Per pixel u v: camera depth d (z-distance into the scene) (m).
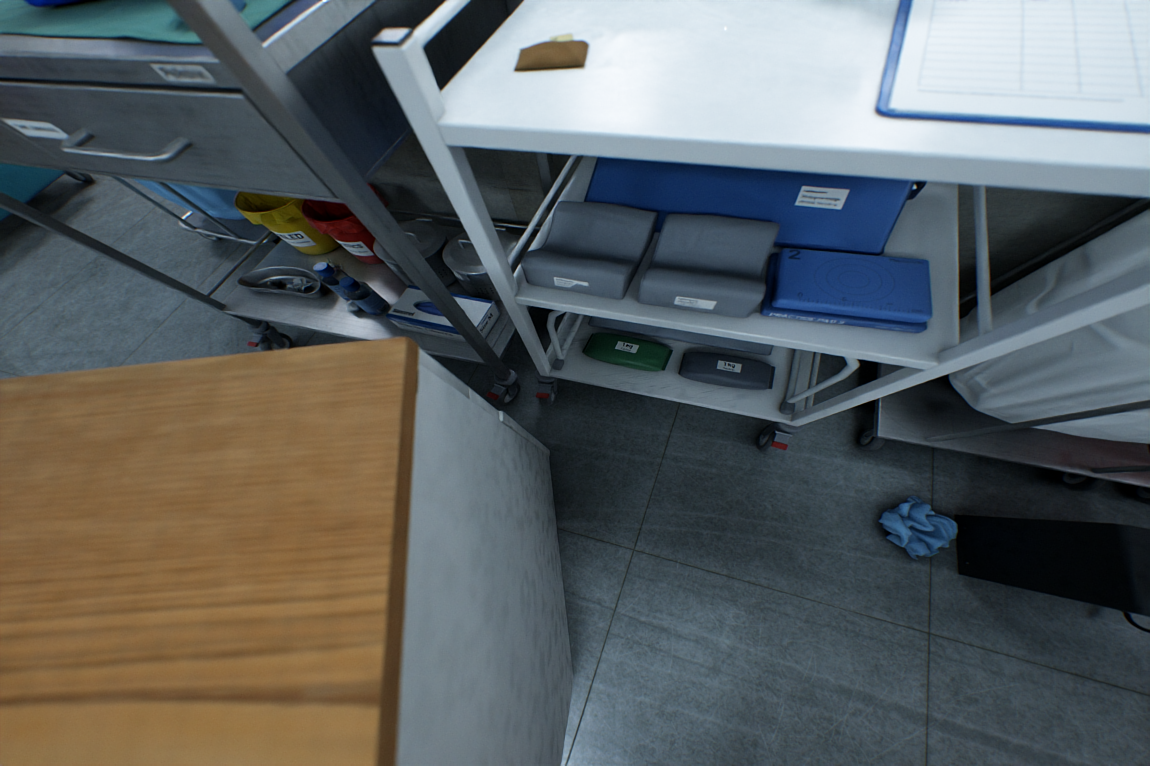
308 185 0.372
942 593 0.790
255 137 0.324
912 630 0.768
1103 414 0.531
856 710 0.723
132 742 0.184
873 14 0.308
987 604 0.775
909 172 0.246
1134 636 0.731
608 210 0.541
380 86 0.378
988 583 0.790
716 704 0.747
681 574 0.852
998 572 0.723
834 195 0.526
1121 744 0.670
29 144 0.428
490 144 0.308
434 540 0.266
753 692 0.750
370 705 0.181
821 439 0.952
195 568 0.218
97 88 0.315
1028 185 0.236
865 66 0.278
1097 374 0.531
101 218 1.678
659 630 0.810
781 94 0.273
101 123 0.358
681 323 0.518
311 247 1.030
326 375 0.268
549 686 0.550
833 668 0.754
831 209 0.530
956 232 0.540
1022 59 0.257
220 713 0.186
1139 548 0.558
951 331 0.474
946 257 0.523
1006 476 0.875
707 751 0.718
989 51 0.264
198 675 0.194
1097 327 0.523
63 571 0.224
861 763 0.691
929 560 0.818
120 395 0.278
